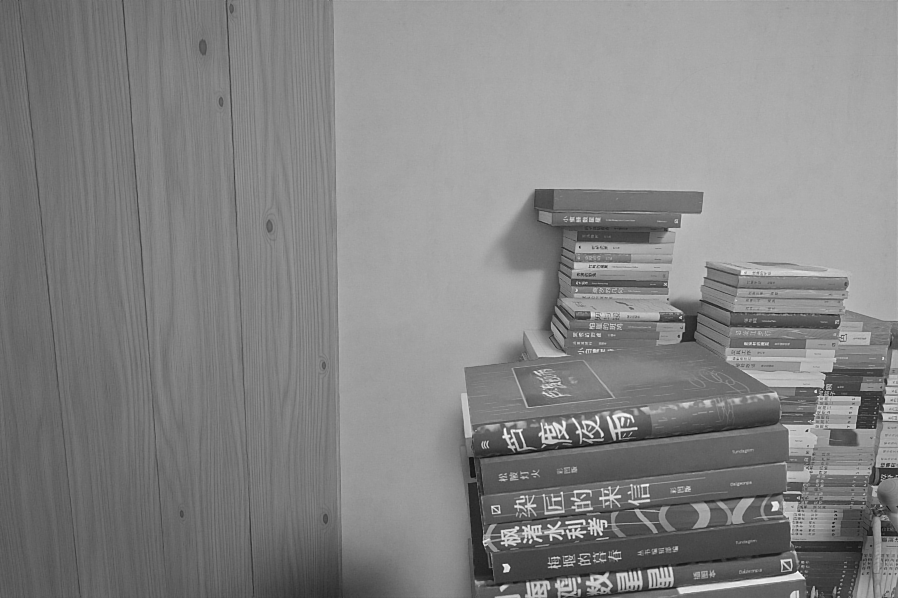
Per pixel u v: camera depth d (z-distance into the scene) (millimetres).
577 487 412
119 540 1497
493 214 1416
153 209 1352
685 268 1447
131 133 1322
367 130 1377
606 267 1285
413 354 1474
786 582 429
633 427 407
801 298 1130
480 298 1452
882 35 1357
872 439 1367
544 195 1275
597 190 1182
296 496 1483
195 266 1377
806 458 1156
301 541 1505
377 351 1472
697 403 410
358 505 1544
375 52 1347
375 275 1438
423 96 1366
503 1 1332
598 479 412
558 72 1361
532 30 1344
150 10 1277
